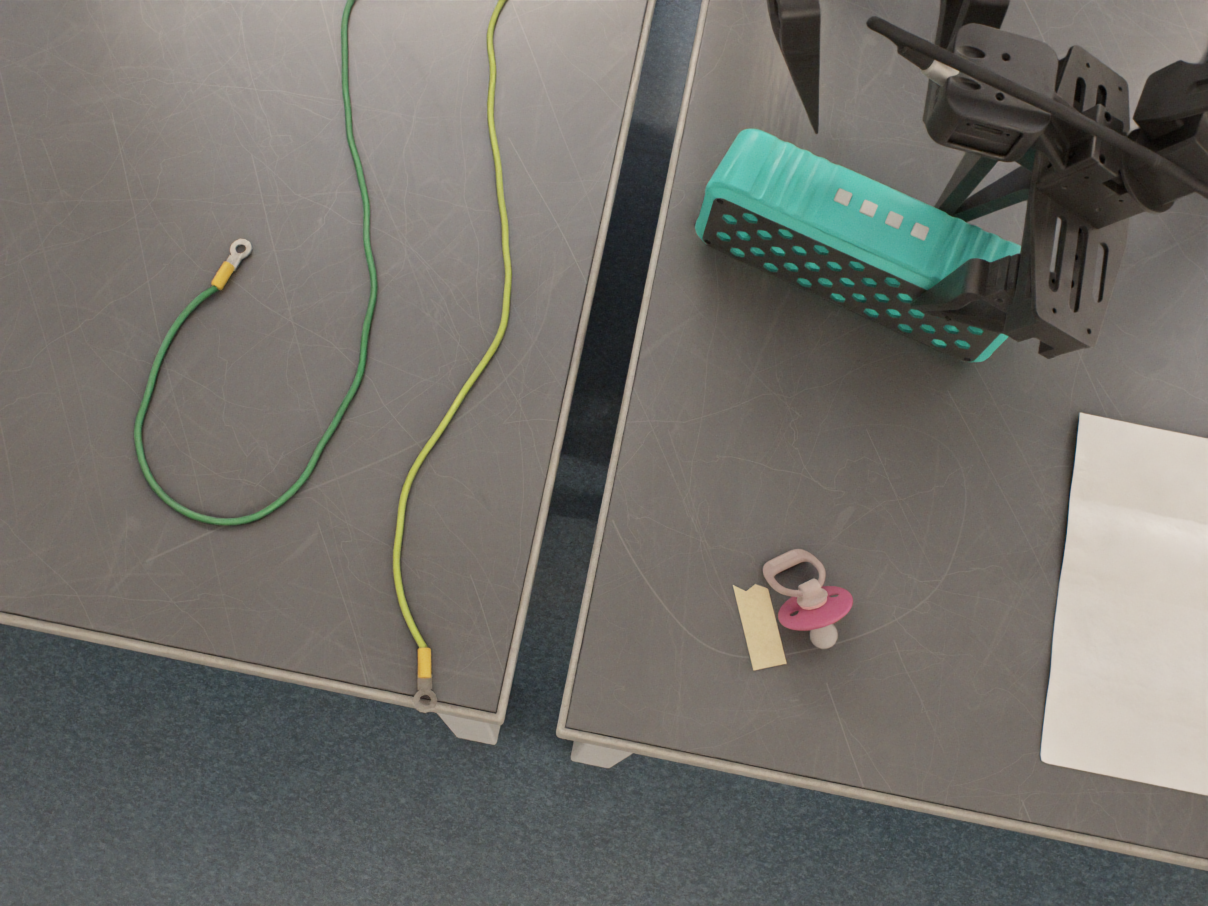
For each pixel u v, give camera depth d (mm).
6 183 729
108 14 760
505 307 722
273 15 766
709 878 1472
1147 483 718
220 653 668
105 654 1499
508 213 742
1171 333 745
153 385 701
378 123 752
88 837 1446
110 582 674
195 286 720
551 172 750
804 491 708
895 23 789
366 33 767
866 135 768
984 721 681
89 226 725
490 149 752
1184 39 798
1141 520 713
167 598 674
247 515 688
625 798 1490
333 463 698
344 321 719
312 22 767
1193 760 681
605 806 1486
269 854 1452
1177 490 718
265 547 684
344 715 1497
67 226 725
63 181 731
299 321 718
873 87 777
